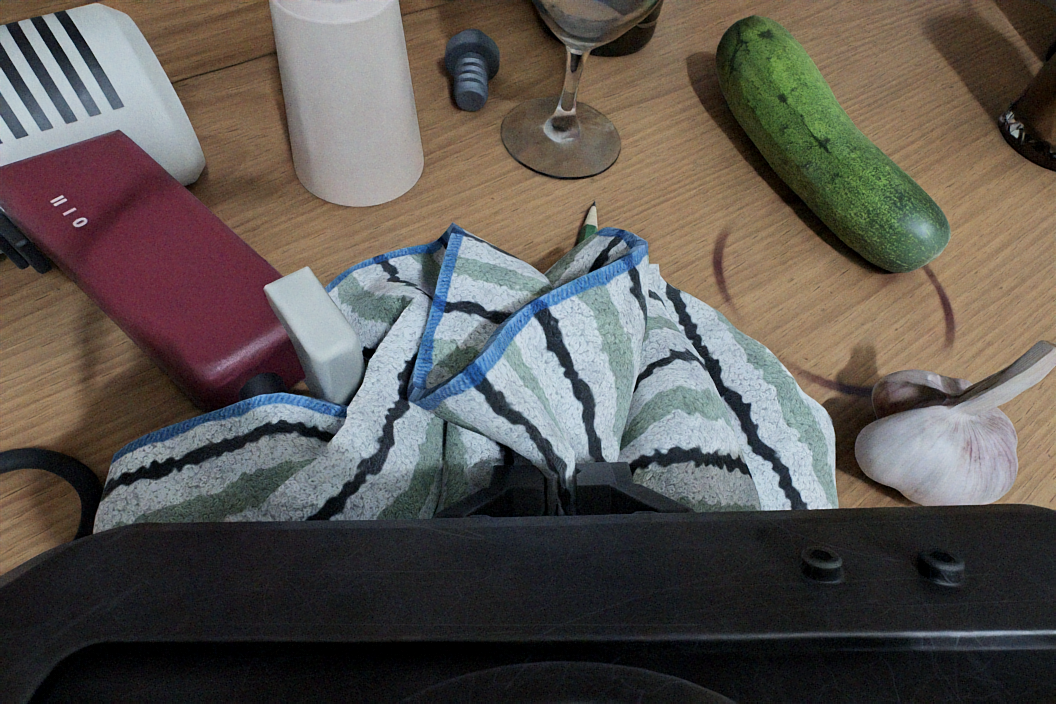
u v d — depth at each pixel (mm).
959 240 309
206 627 88
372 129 244
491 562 101
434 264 251
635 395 192
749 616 84
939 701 71
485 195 287
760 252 288
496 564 101
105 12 216
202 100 299
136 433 210
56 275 239
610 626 84
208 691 79
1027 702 70
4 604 91
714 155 321
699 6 398
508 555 103
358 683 79
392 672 81
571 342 170
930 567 89
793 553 99
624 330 178
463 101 308
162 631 88
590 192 296
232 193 271
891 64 388
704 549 101
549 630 84
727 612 86
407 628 86
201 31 292
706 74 358
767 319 268
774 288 278
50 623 91
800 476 202
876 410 239
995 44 417
